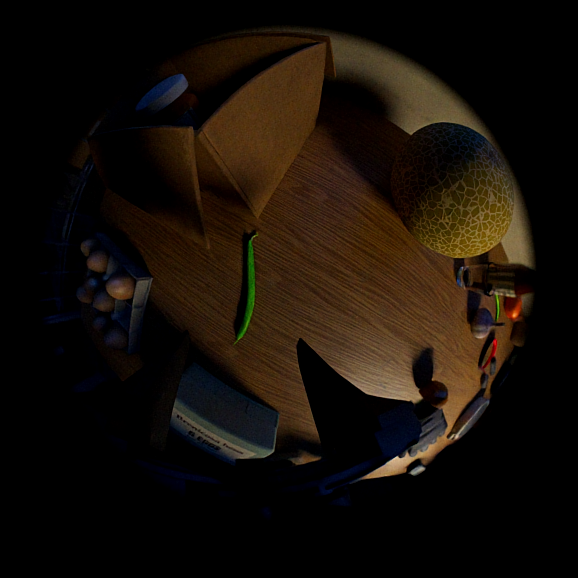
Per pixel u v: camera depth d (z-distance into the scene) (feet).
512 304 0.390
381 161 0.530
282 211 0.562
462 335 0.532
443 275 0.533
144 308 0.599
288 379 0.586
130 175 0.247
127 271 0.519
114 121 0.217
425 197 0.278
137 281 0.515
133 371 0.644
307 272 0.566
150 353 0.622
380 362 0.564
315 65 0.196
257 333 0.584
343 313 0.565
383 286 0.553
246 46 0.170
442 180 0.219
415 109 0.367
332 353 0.572
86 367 3.900
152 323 0.612
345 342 0.568
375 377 0.567
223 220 0.574
